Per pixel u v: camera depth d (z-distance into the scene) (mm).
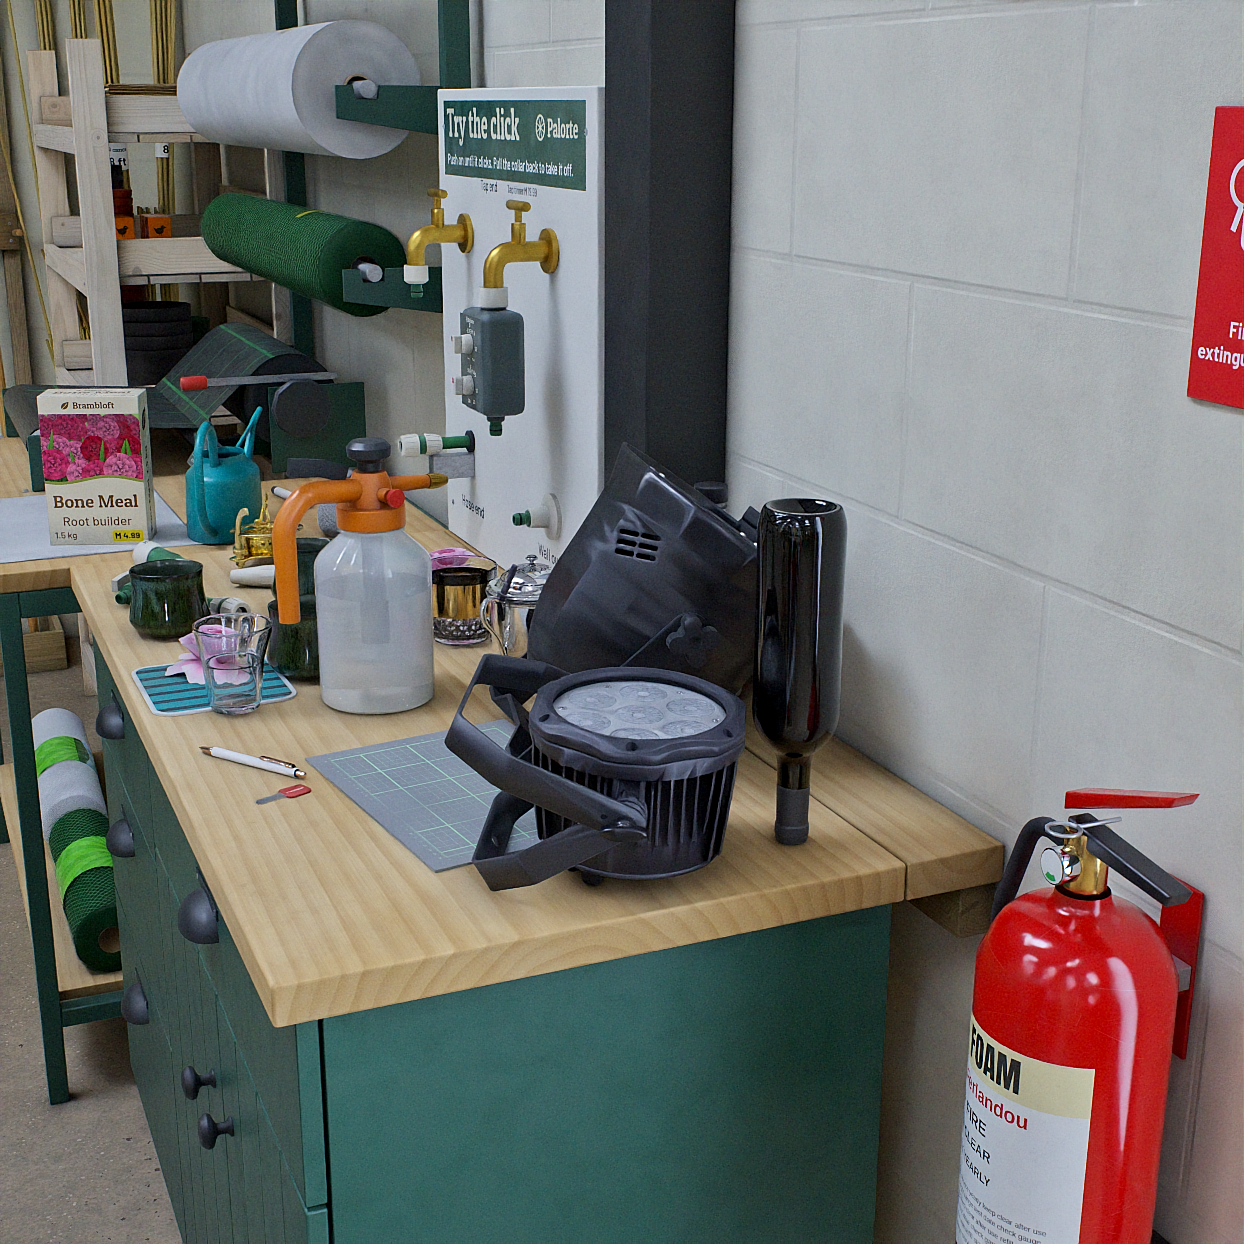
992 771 1508
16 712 2480
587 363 2004
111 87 3503
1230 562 1209
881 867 1450
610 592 1588
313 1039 1297
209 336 3457
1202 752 1257
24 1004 2965
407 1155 1359
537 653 1647
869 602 1669
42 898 2570
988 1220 1279
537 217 2100
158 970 2106
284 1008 1258
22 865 3089
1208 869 1265
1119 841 1207
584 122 1931
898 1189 1745
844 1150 1543
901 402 1577
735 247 1844
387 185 3033
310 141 2527
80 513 2553
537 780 1323
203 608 2068
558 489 2138
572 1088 1405
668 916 1373
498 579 1948
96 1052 2816
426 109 2495
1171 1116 1335
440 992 1308
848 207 1624
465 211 2348
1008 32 1372
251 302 4237
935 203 1492
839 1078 1518
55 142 3688
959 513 1511
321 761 1671
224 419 3642
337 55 2471
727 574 1562
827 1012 1492
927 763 1605
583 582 1603
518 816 1523
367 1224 1361
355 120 2459
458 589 2005
